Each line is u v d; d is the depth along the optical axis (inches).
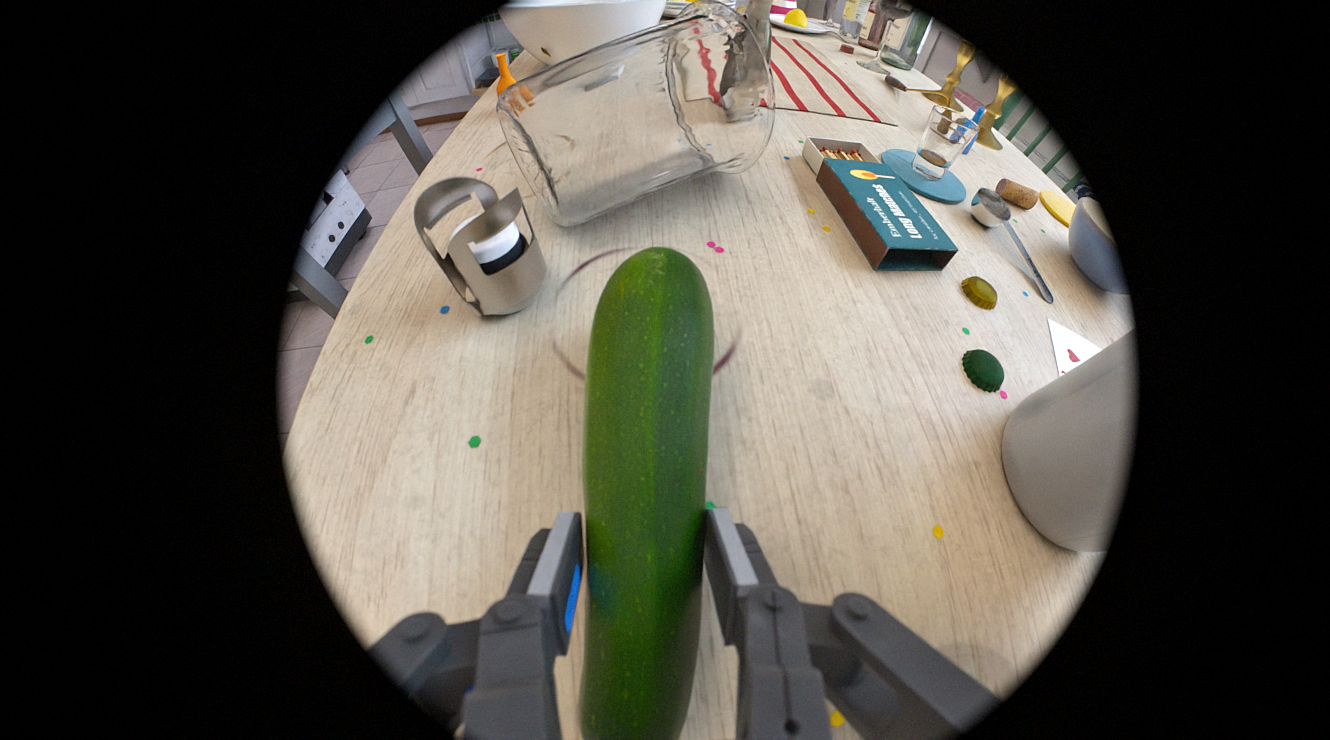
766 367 6.85
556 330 6.80
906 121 15.26
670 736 3.05
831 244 8.99
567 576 3.25
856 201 8.82
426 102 62.51
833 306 7.85
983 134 15.68
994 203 10.76
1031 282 9.59
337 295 15.56
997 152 15.61
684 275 5.09
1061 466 4.75
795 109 13.70
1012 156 15.88
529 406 5.97
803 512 5.55
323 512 4.56
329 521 4.52
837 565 5.18
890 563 5.24
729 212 9.21
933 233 8.54
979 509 5.79
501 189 9.03
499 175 9.39
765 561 3.61
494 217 5.03
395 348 6.24
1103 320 9.36
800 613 2.68
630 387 4.27
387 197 53.12
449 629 2.34
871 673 2.76
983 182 12.90
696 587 3.89
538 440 5.69
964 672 2.00
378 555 4.44
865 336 7.51
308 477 4.78
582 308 7.13
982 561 5.32
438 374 6.07
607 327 4.65
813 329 7.45
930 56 40.06
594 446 4.20
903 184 9.73
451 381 6.03
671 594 3.59
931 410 6.75
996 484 6.07
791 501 5.62
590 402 4.47
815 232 9.17
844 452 6.13
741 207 9.39
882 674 2.18
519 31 11.24
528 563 3.27
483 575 4.59
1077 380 4.85
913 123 15.30
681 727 3.23
